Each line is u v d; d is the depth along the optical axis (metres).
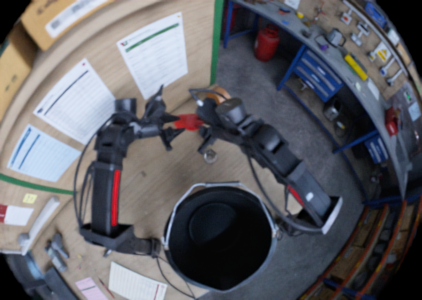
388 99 0.884
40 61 0.091
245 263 0.453
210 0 0.370
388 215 0.879
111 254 0.607
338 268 1.078
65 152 0.457
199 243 0.629
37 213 0.470
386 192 1.337
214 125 0.419
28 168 0.320
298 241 1.414
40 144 0.330
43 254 0.531
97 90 0.399
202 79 0.767
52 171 0.447
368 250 0.809
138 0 0.117
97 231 0.256
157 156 0.751
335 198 0.287
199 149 0.454
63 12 0.074
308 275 1.265
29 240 0.422
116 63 0.378
